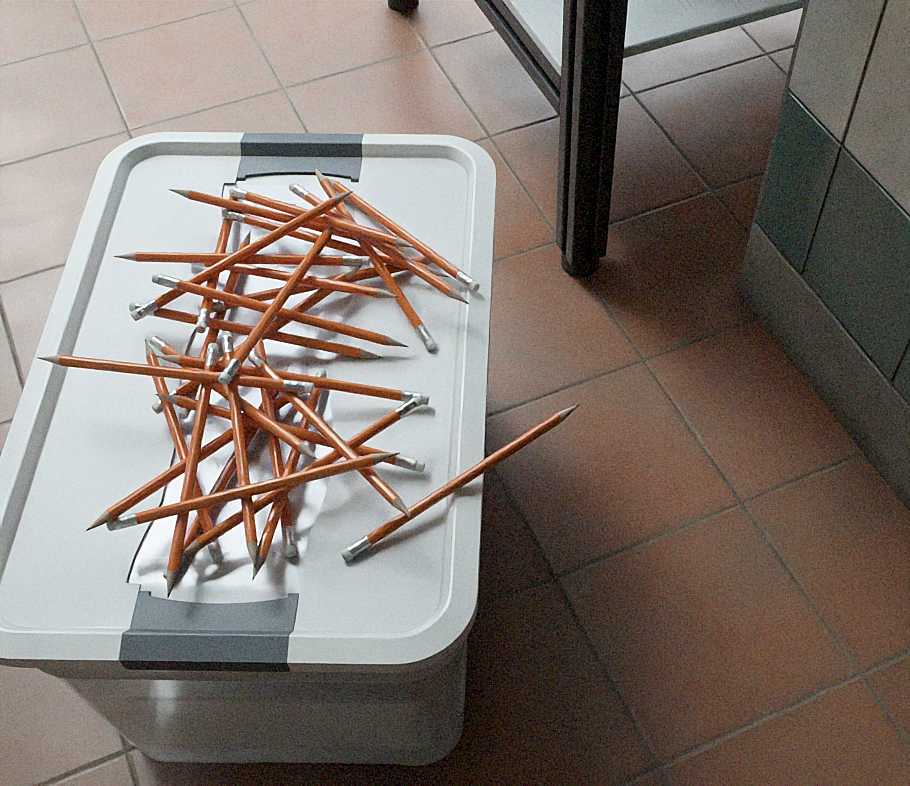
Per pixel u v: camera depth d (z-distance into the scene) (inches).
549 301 44.87
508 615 37.01
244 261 30.25
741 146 50.14
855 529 38.89
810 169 37.11
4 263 46.01
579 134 39.16
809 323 40.79
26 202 48.04
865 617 36.99
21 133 50.57
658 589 37.56
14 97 51.99
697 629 36.73
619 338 43.78
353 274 30.45
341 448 26.17
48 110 51.47
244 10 55.82
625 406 41.90
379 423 26.79
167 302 29.53
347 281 30.38
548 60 39.33
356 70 53.15
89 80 52.70
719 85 52.56
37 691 35.48
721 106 51.70
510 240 46.80
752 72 53.11
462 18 55.47
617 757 34.30
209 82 52.63
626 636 36.59
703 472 40.23
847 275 37.40
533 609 37.14
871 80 32.56
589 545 38.52
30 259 46.14
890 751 34.42
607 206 42.78
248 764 34.16
